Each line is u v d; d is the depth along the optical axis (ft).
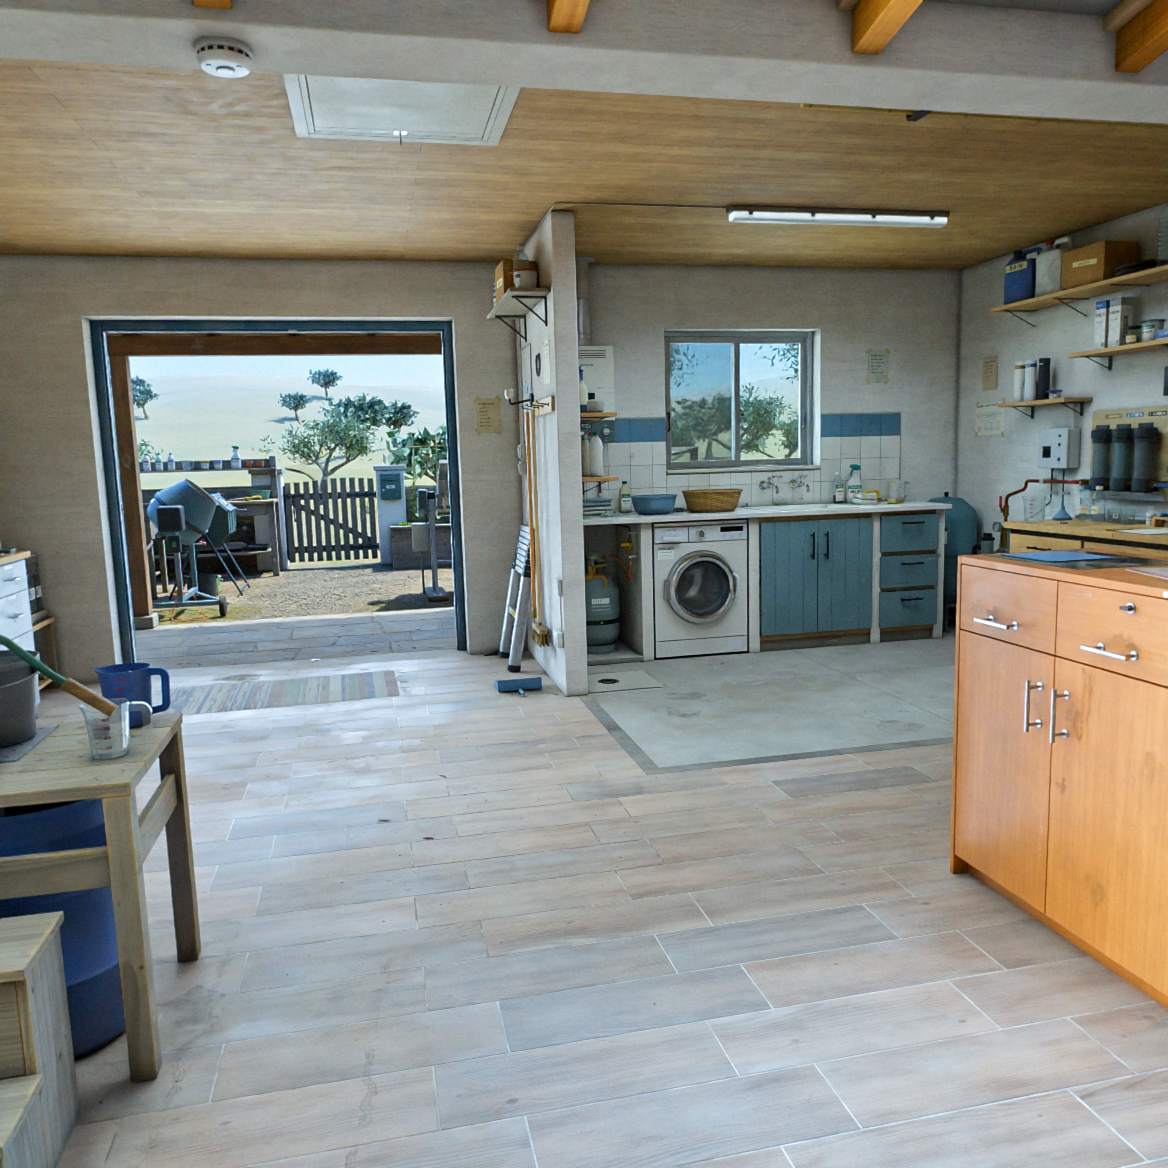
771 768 12.230
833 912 8.385
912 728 13.783
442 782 12.062
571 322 15.370
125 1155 5.669
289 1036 6.801
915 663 17.900
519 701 15.962
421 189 13.717
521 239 17.044
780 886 8.915
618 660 18.617
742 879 9.084
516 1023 6.878
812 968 7.491
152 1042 6.334
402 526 35.683
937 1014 6.838
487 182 13.465
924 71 7.195
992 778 8.384
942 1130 5.679
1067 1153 5.466
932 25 7.140
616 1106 5.970
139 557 24.038
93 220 14.893
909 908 8.417
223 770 12.793
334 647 21.106
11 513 17.591
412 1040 6.712
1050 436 18.311
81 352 17.511
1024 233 17.752
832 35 6.979
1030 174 13.860
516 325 19.050
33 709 7.085
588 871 9.356
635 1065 6.366
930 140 12.183
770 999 7.085
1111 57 7.503
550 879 9.206
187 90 9.865
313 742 13.958
